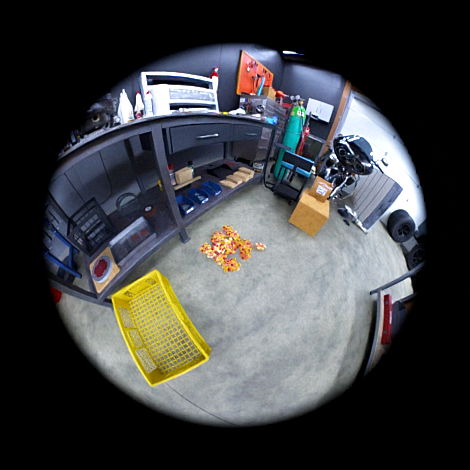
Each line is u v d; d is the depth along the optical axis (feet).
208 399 0.965
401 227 4.129
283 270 2.987
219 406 0.864
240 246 3.202
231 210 4.224
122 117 1.090
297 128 3.763
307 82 3.793
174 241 3.206
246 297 2.501
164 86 1.115
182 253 3.011
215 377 1.340
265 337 1.956
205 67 1.911
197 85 2.512
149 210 2.752
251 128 2.566
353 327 1.861
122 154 2.525
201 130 1.642
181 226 2.780
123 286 2.167
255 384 1.263
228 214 4.080
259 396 1.055
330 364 1.340
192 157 5.181
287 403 0.846
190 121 1.372
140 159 3.220
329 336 1.840
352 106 3.096
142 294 2.164
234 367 1.518
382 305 1.690
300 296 2.556
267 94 3.719
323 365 1.369
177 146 1.527
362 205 5.223
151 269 2.607
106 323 1.459
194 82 2.287
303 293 2.606
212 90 2.686
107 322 1.485
